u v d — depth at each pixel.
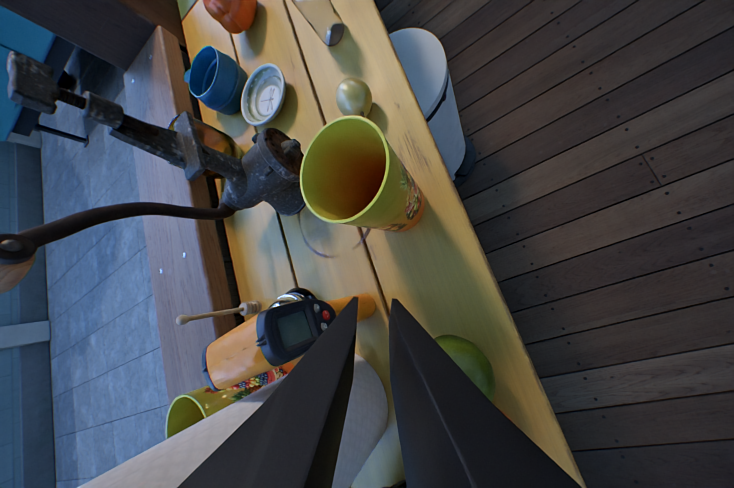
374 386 0.280
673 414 0.849
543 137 1.056
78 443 2.883
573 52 1.027
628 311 0.912
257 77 0.393
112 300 2.704
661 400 0.867
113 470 0.137
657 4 0.923
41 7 0.409
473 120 1.183
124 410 2.464
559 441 0.220
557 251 1.014
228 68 0.389
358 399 0.249
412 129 0.294
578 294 0.979
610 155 0.958
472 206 1.164
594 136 0.986
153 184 0.450
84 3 0.421
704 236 0.841
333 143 0.206
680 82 0.885
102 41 0.473
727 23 0.844
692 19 0.881
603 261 0.950
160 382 2.215
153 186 0.449
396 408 0.059
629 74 0.947
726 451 0.795
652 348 0.880
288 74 0.388
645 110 0.921
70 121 3.567
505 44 1.140
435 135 0.783
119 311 2.622
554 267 1.016
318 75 0.361
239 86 0.407
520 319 1.057
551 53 1.061
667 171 0.888
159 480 0.129
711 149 0.844
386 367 0.293
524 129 1.089
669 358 0.861
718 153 0.837
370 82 0.323
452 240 0.268
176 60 0.478
